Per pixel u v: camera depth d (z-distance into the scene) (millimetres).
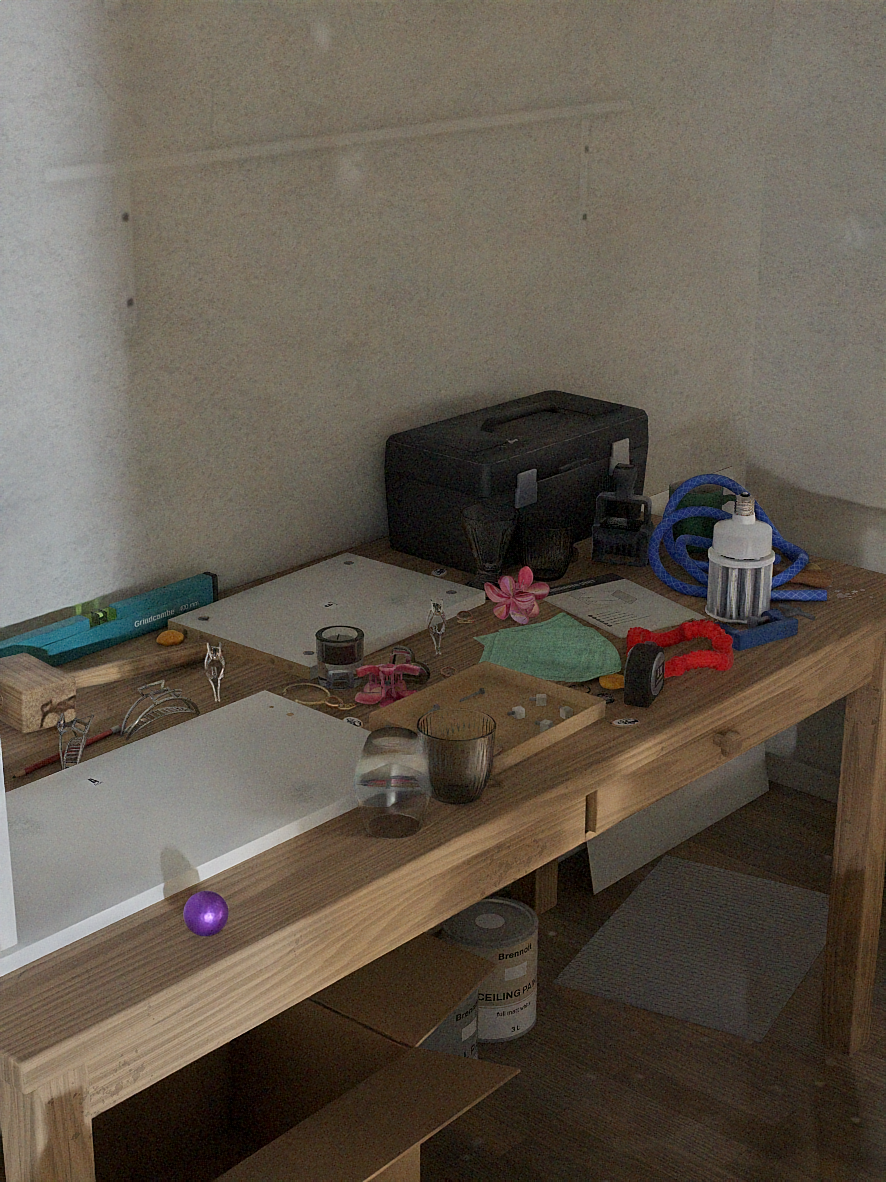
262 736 2188
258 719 2233
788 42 3417
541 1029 3007
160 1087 2608
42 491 2443
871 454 3518
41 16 2275
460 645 2503
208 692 2353
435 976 2551
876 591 2705
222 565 2714
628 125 3181
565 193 3098
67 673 2408
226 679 2392
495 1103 2823
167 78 2438
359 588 2654
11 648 2365
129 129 2412
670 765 2345
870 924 2881
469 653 2477
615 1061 2926
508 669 2372
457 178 2894
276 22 2552
